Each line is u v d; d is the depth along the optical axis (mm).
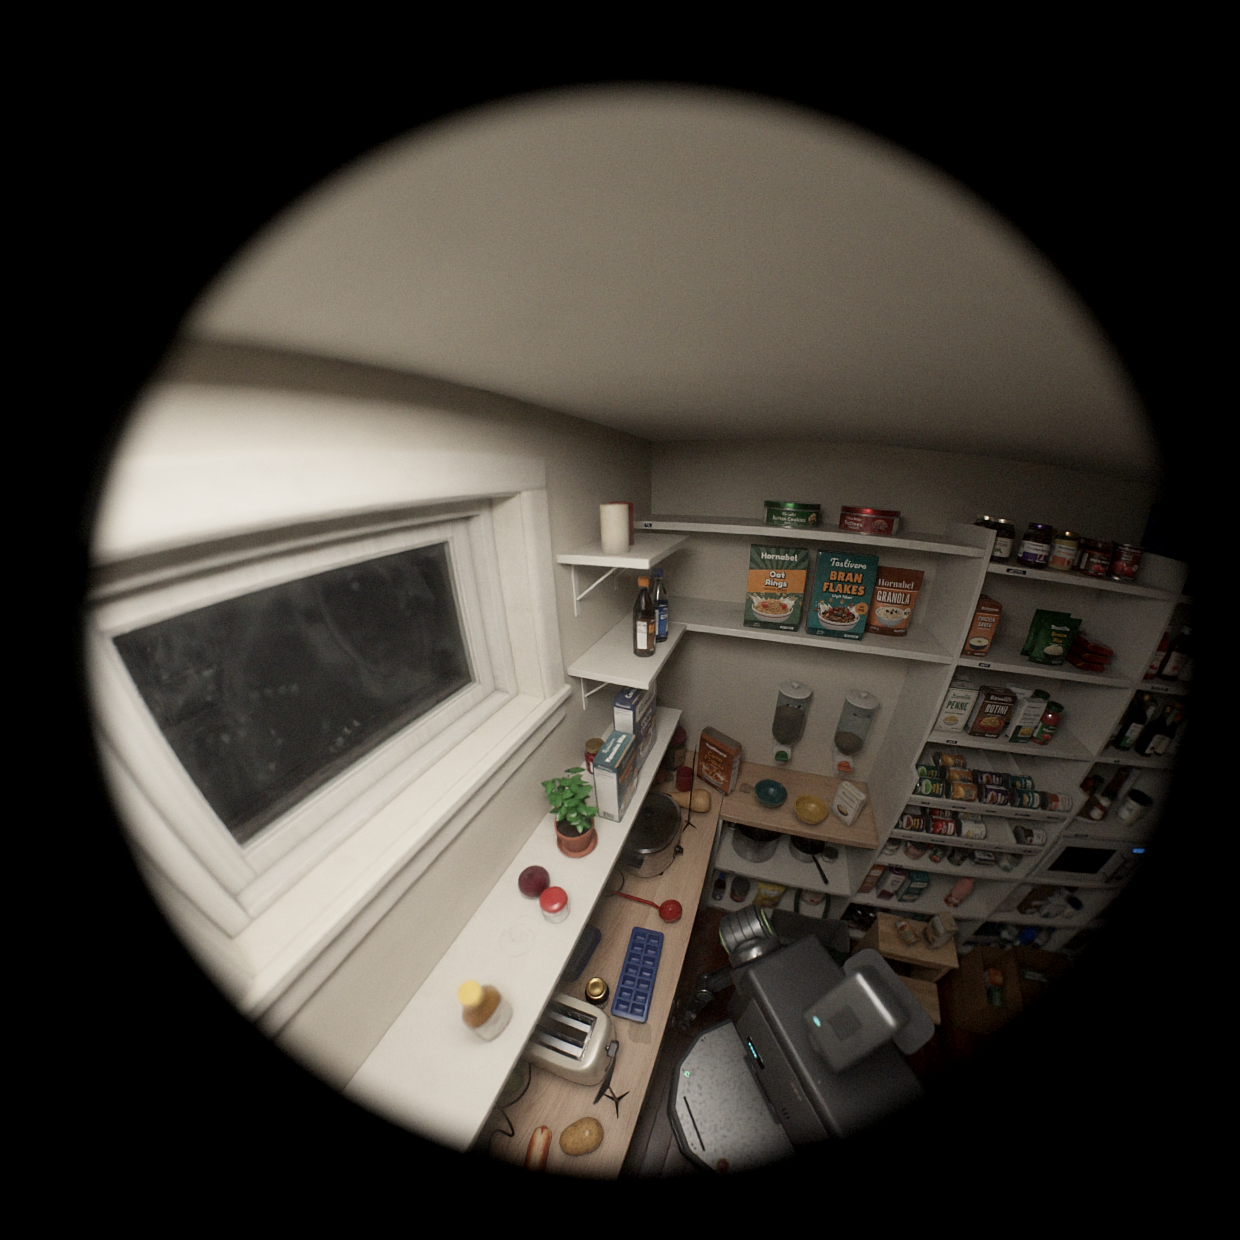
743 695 1675
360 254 171
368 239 159
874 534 1006
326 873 427
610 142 115
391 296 231
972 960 1230
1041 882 1090
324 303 217
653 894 1170
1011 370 321
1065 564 837
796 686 1450
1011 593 1121
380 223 148
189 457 218
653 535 1154
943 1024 1147
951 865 1245
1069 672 884
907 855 1318
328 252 160
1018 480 987
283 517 314
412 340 323
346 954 390
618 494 1162
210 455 233
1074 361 252
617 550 851
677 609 1432
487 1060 435
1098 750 910
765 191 144
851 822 1382
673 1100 918
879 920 1361
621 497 1188
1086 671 883
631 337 371
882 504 1190
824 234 174
